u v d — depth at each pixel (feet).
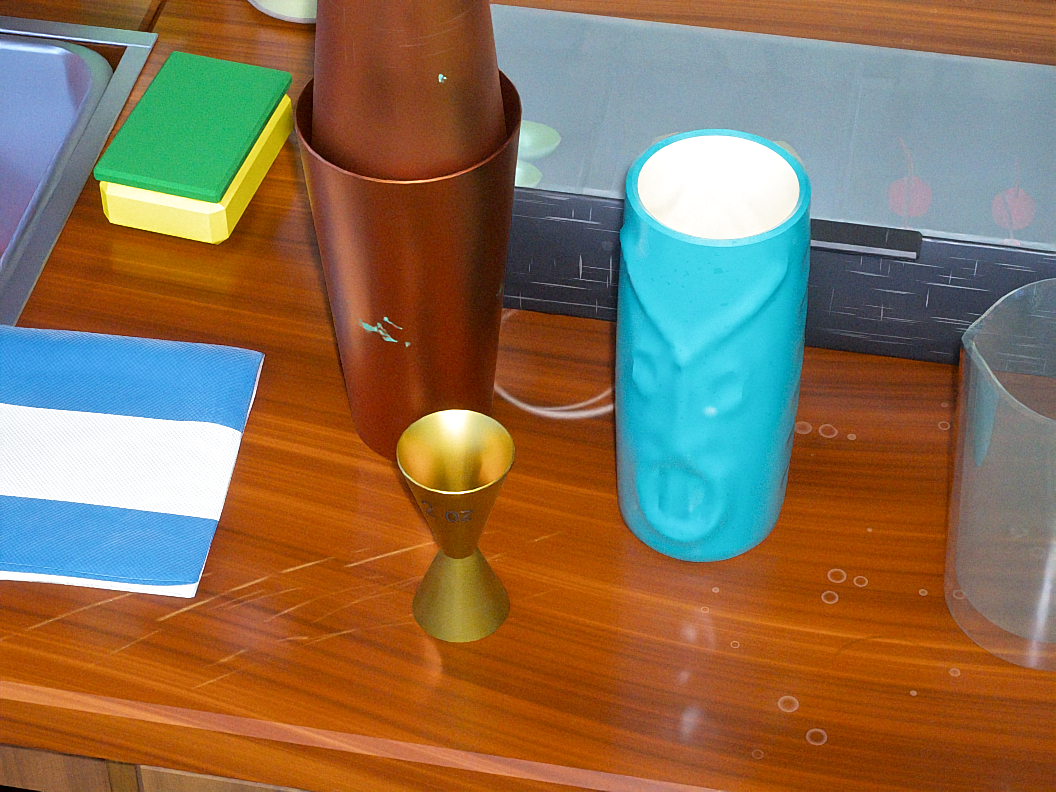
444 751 3.409
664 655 3.520
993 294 3.804
